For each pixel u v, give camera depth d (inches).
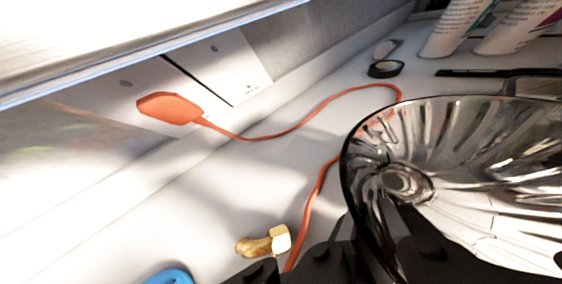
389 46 10.00
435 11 14.80
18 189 4.05
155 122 4.59
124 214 6.33
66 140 4.12
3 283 4.78
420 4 16.89
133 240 5.37
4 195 3.94
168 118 4.04
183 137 6.12
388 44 9.99
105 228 6.03
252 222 4.86
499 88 6.53
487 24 10.94
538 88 5.41
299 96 10.16
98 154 4.82
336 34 9.85
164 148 5.83
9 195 4.00
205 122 5.23
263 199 5.35
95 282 4.65
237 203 5.47
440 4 33.76
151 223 5.71
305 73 9.35
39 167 4.08
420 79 8.35
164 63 3.89
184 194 6.35
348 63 12.22
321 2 7.38
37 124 3.62
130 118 4.09
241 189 5.87
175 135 5.31
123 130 4.90
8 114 3.26
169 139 6.19
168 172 6.64
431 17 15.35
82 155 4.55
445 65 8.78
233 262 4.19
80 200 4.88
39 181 4.24
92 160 4.80
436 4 34.19
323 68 10.50
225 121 7.16
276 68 7.95
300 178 5.61
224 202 5.63
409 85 8.19
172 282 3.96
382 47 10.18
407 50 11.41
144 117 4.31
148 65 3.70
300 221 4.55
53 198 4.69
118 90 3.59
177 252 4.73
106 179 5.12
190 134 6.26
